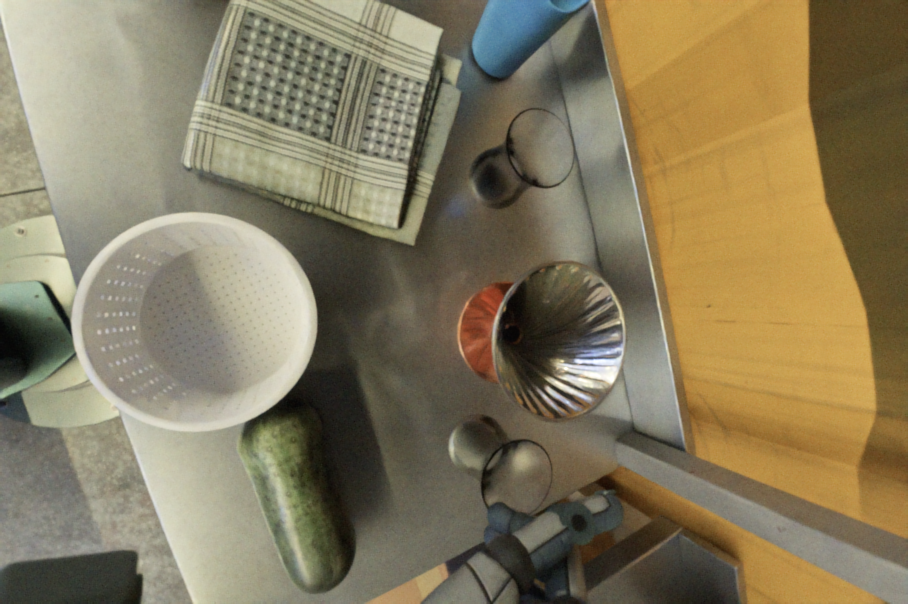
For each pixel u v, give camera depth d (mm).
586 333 284
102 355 195
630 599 347
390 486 297
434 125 292
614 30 308
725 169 290
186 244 233
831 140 225
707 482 282
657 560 359
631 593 348
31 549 846
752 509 250
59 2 221
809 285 236
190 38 247
